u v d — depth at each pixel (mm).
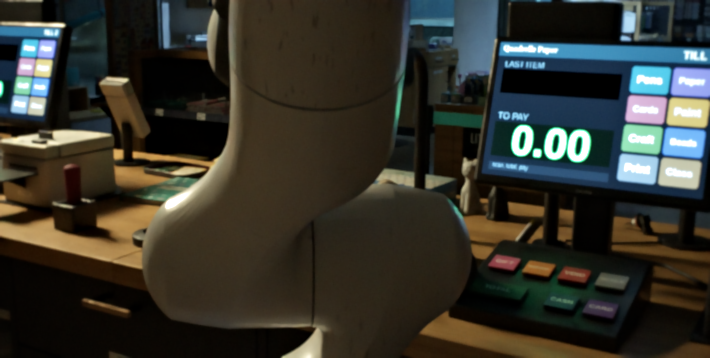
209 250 573
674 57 1206
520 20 1416
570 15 1371
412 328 624
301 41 441
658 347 1042
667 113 1203
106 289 1422
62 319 1500
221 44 807
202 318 608
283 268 580
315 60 447
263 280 579
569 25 1375
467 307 1120
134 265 1351
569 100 1277
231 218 556
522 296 1117
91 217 1563
